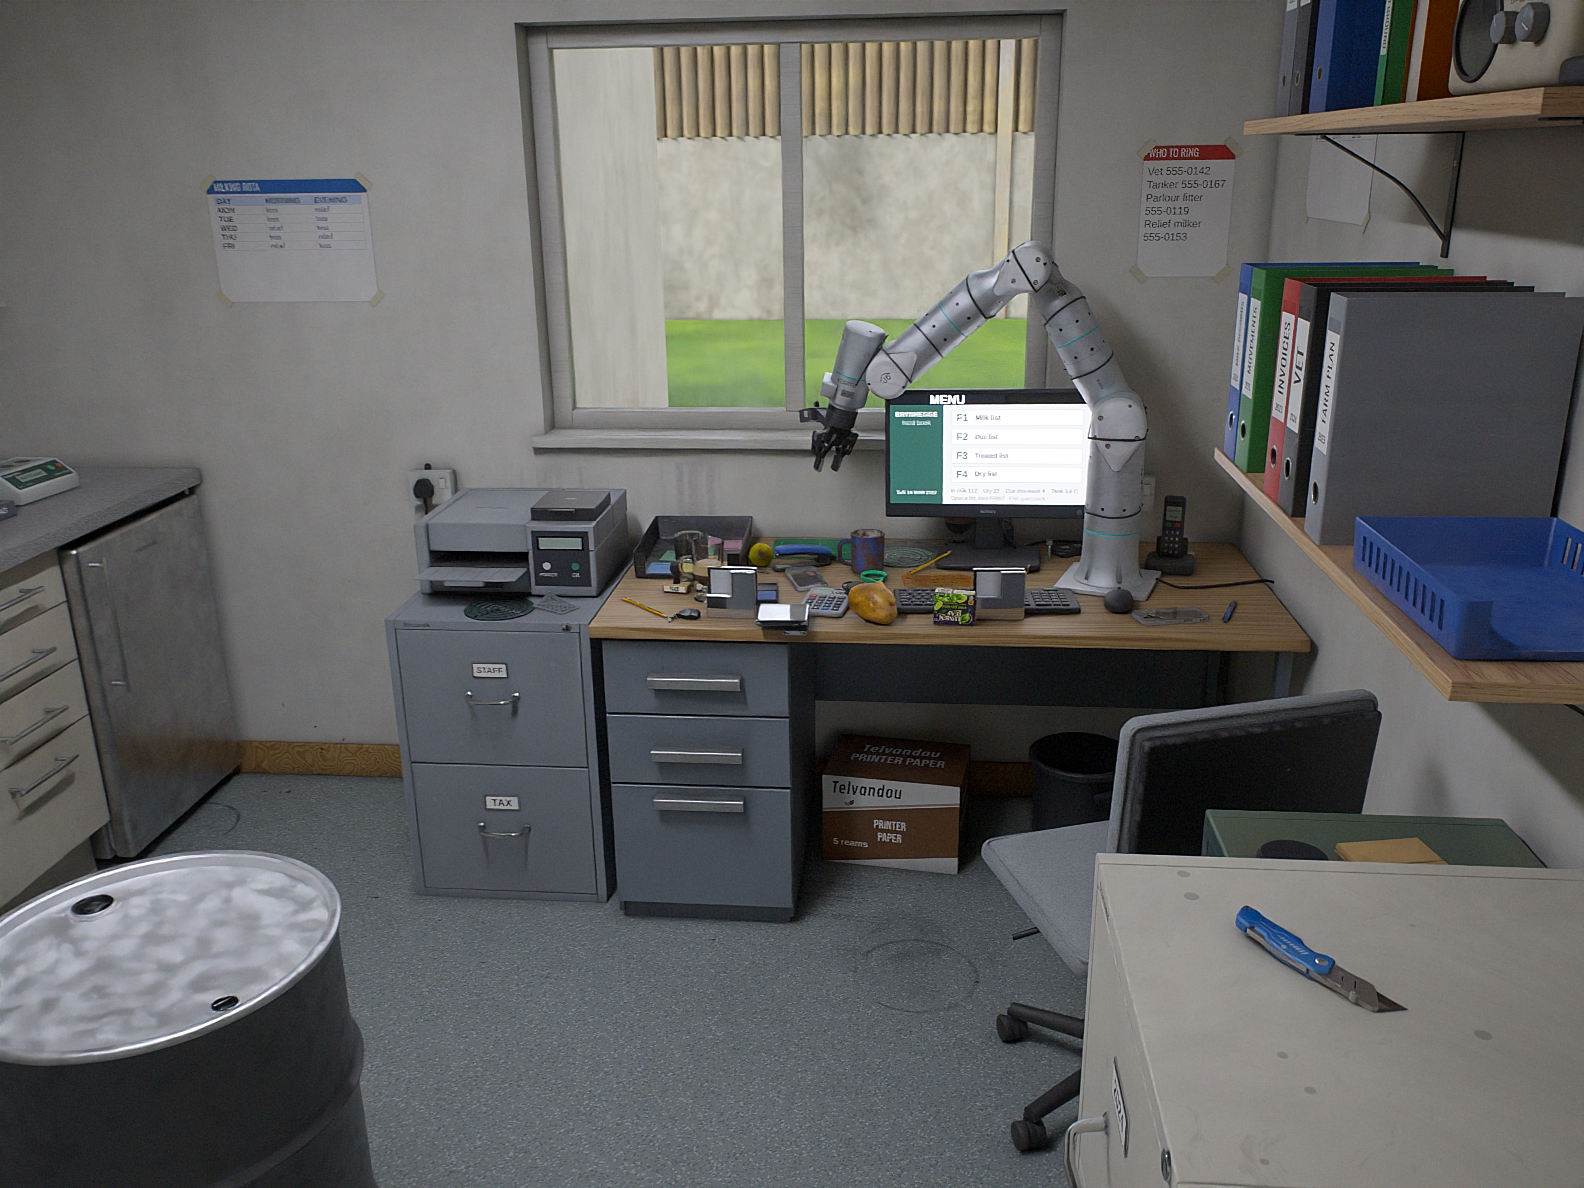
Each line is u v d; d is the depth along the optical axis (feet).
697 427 11.513
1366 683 7.878
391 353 11.224
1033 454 10.239
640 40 10.552
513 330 11.062
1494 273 6.211
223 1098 5.147
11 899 9.538
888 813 10.619
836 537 11.370
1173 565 10.137
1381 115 4.929
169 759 11.297
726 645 9.253
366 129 10.653
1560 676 4.224
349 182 10.795
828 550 10.482
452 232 10.851
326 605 12.030
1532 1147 3.007
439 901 10.371
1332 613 8.545
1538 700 4.193
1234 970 3.674
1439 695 6.778
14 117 10.889
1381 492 5.577
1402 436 5.496
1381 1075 3.248
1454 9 4.987
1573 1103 3.144
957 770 10.683
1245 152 10.091
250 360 11.361
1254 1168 2.957
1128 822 6.482
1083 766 10.724
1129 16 9.868
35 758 9.771
